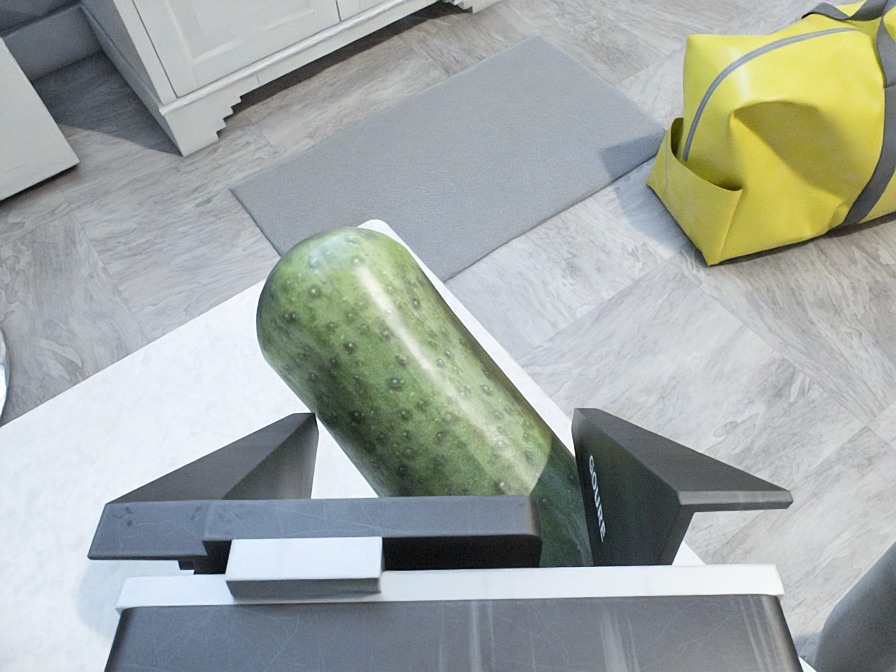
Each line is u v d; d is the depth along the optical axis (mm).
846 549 1044
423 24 1806
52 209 1543
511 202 1452
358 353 206
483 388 212
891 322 1244
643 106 1585
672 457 151
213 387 367
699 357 1233
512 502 118
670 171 1305
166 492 130
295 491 187
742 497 124
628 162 1489
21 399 1286
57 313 1387
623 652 106
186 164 1589
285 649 106
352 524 115
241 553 112
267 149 1597
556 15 1787
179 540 119
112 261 1449
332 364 208
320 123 1631
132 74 1592
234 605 111
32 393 1291
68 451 353
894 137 1170
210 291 1389
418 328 211
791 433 1147
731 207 1229
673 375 1218
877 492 1086
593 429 192
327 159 1558
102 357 1323
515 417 212
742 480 132
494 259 1382
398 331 208
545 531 199
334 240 216
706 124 1180
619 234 1393
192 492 129
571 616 110
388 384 205
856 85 1134
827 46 1129
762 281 1309
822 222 1293
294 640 107
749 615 110
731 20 1727
